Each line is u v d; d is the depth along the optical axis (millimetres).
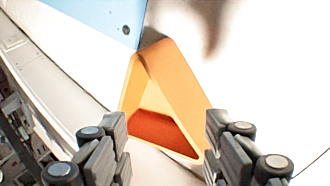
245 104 228
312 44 155
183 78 232
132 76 230
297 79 179
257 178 61
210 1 195
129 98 265
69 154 376
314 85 170
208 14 204
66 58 404
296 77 179
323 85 164
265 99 211
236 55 208
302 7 146
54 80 406
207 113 122
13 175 3994
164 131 279
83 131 92
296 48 167
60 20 357
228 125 97
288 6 154
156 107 300
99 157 74
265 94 208
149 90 291
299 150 209
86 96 401
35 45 476
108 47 312
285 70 184
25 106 803
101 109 389
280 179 55
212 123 107
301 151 208
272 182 53
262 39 184
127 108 282
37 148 3518
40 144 3557
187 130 214
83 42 344
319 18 140
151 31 254
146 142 264
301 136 201
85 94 407
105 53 323
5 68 469
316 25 145
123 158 121
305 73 172
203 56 231
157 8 233
